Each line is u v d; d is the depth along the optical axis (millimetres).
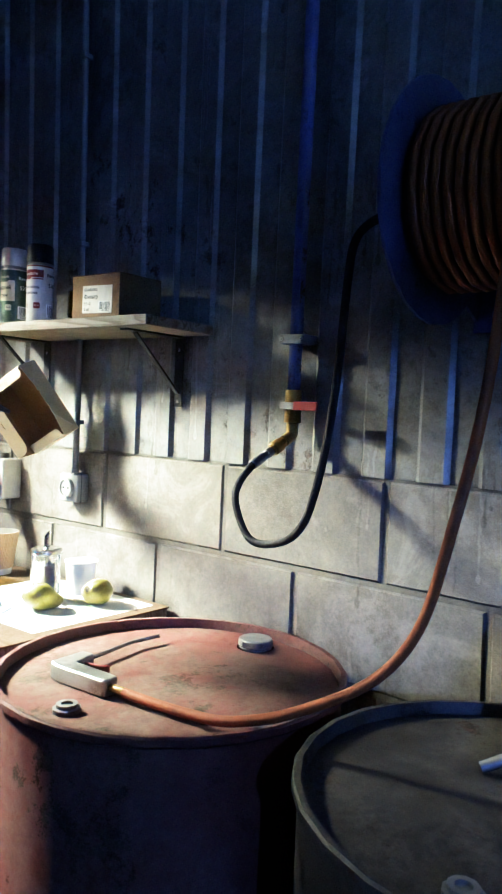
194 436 1711
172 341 1757
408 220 1026
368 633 1425
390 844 822
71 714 1111
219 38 1664
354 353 1453
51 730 1037
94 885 1025
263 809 1062
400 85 1388
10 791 1102
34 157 2103
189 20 1732
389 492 1401
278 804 1074
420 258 1032
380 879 730
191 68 1728
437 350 1337
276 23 1577
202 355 1696
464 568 1306
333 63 1482
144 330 1634
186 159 1739
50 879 1047
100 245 1918
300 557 1524
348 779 957
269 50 1588
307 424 1522
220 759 1029
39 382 1871
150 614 1705
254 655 1413
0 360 2198
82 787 1029
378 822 863
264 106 1596
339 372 1207
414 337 1374
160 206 1793
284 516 1550
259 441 1601
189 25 1732
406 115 1016
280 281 1557
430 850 816
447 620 1326
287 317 1545
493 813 899
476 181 947
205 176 1690
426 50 1366
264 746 1057
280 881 1085
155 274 1804
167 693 1209
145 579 1813
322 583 1491
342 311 1205
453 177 969
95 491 1932
